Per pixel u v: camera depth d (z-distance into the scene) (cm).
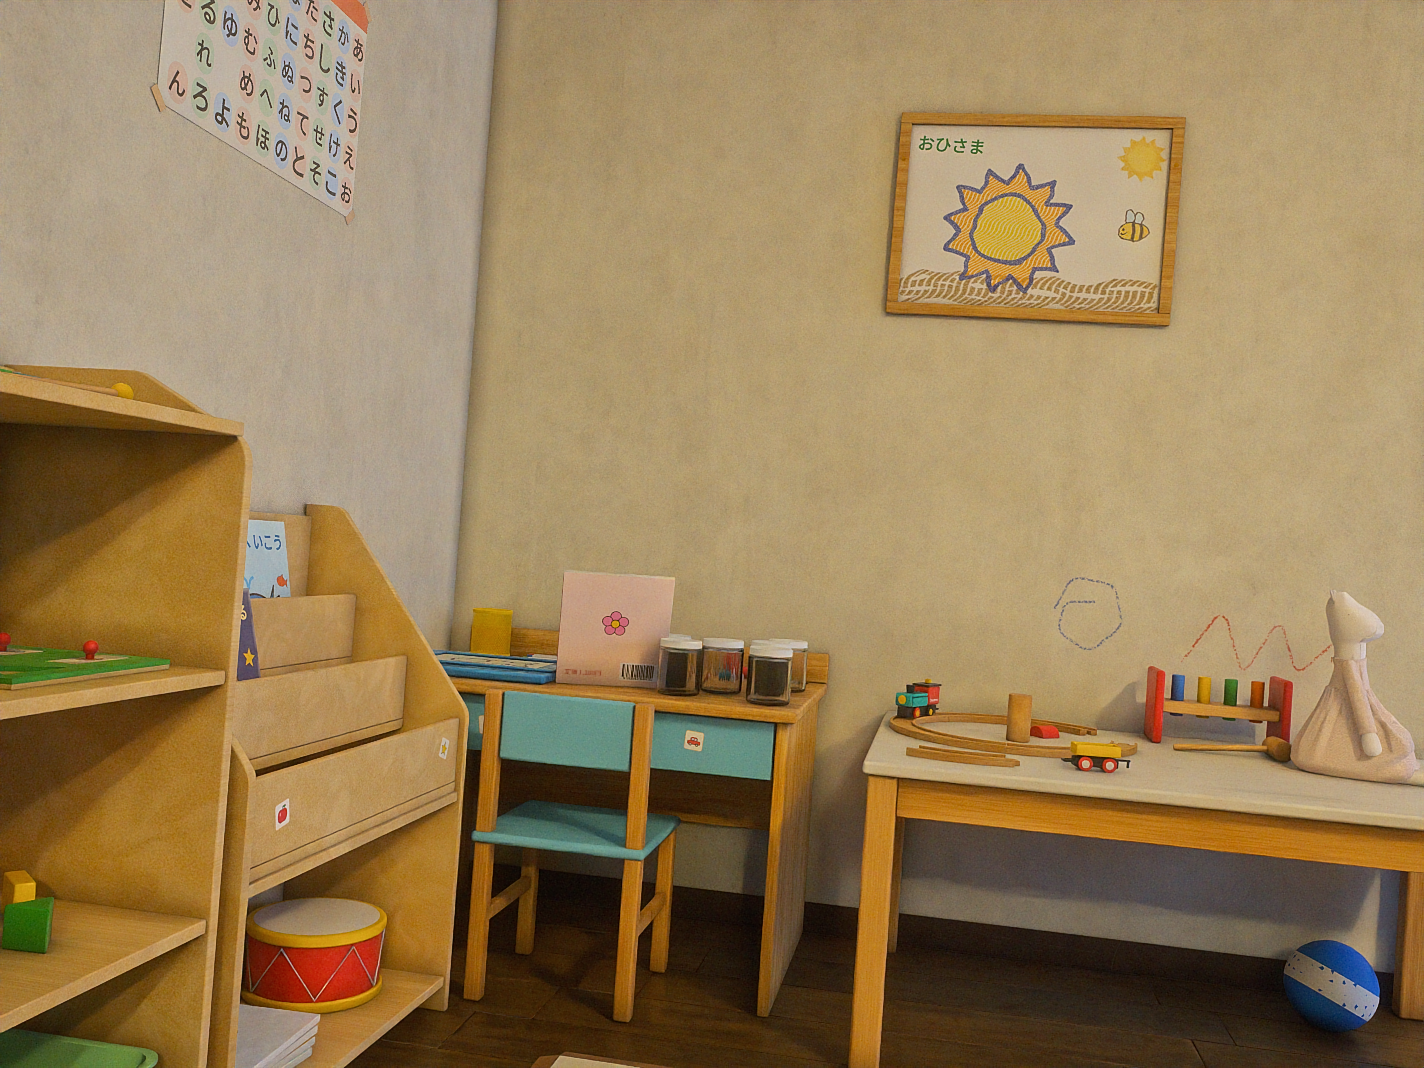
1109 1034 202.5
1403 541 228.6
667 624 213.2
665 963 216.8
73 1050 127.2
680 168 256.1
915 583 244.7
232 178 174.4
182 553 129.8
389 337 225.0
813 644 248.0
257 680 153.0
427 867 193.5
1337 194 232.5
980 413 243.4
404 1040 180.5
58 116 140.7
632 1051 182.3
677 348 255.0
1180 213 237.6
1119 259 238.8
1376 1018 219.3
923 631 244.1
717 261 254.0
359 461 216.9
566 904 253.5
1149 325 237.8
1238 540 233.9
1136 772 186.1
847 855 245.5
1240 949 231.6
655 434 255.3
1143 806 173.8
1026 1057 190.5
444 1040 181.6
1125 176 239.0
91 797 130.9
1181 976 233.1
